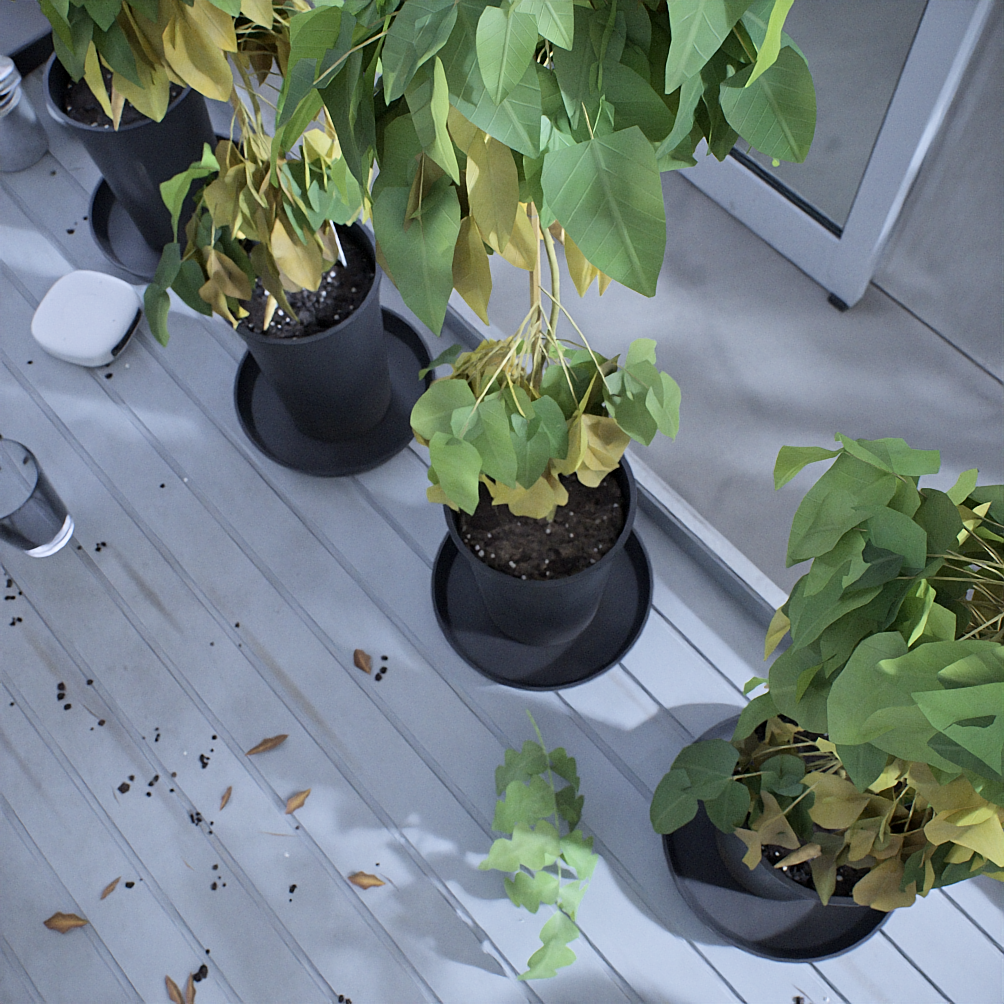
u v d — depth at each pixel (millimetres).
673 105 435
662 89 428
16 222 1359
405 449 1211
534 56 496
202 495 1199
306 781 1064
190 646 1125
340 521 1175
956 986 967
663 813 764
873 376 2080
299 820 1050
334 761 1075
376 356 1110
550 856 957
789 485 1996
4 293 1316
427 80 407
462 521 940
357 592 1141
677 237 2230
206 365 1262
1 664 1126
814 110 419
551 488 712
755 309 2152
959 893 998
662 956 987
